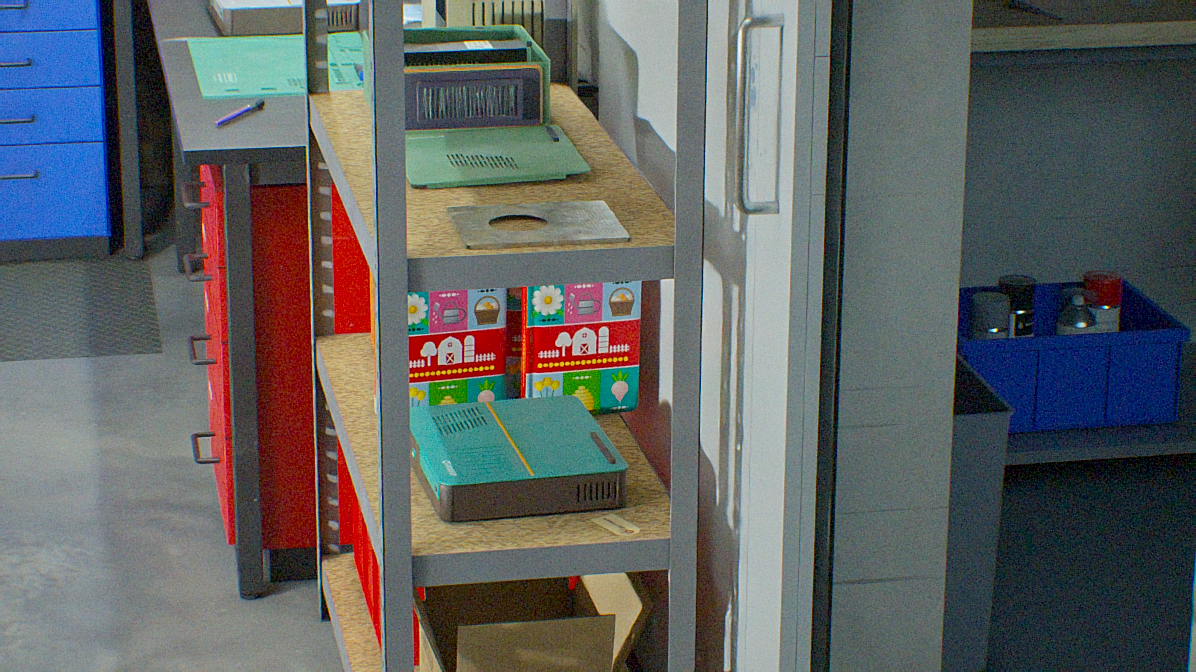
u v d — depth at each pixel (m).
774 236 3.259
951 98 3.216
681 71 3.300
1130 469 5.026
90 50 6.061
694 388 3.428
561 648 3.563
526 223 3.460
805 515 3.299
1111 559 4.625
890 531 3.372
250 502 4.390
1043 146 5.044
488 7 4.225
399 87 3.240
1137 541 4.701
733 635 3.577
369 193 3.591
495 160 3.703
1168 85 5.055
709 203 3.577
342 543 4.511
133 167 6.169
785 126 3.182
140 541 4.675
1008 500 4.877
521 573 3.463
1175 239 5.152
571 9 4.147
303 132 4.292
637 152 4.006
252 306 4.292
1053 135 5.041
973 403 4.229
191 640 4.296
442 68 3.862
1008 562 4.610
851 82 3.186
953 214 3.260
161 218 6.575
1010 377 4.672
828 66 3.133
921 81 3.202
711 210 3.568
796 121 3.145
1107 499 4.884
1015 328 4.812
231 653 4.251
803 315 3.219
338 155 3.777
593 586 3.811
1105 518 4.799
